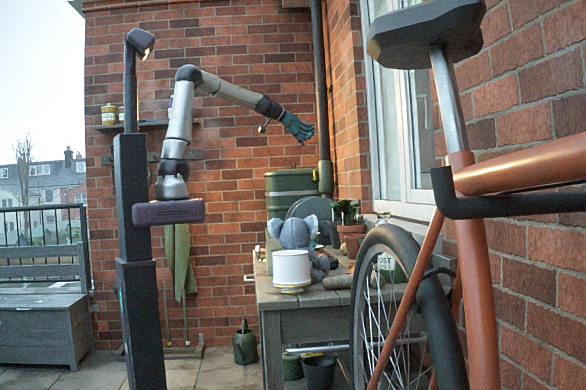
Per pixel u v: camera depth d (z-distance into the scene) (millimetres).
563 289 821
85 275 3540
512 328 1015
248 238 3696
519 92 939
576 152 308
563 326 818
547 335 872
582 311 760
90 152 3588
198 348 3499
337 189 3098
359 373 1150
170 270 3545
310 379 1384
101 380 3012
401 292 1294
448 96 552
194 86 1845
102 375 3103
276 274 1347
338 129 2949
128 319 1681
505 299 1049
